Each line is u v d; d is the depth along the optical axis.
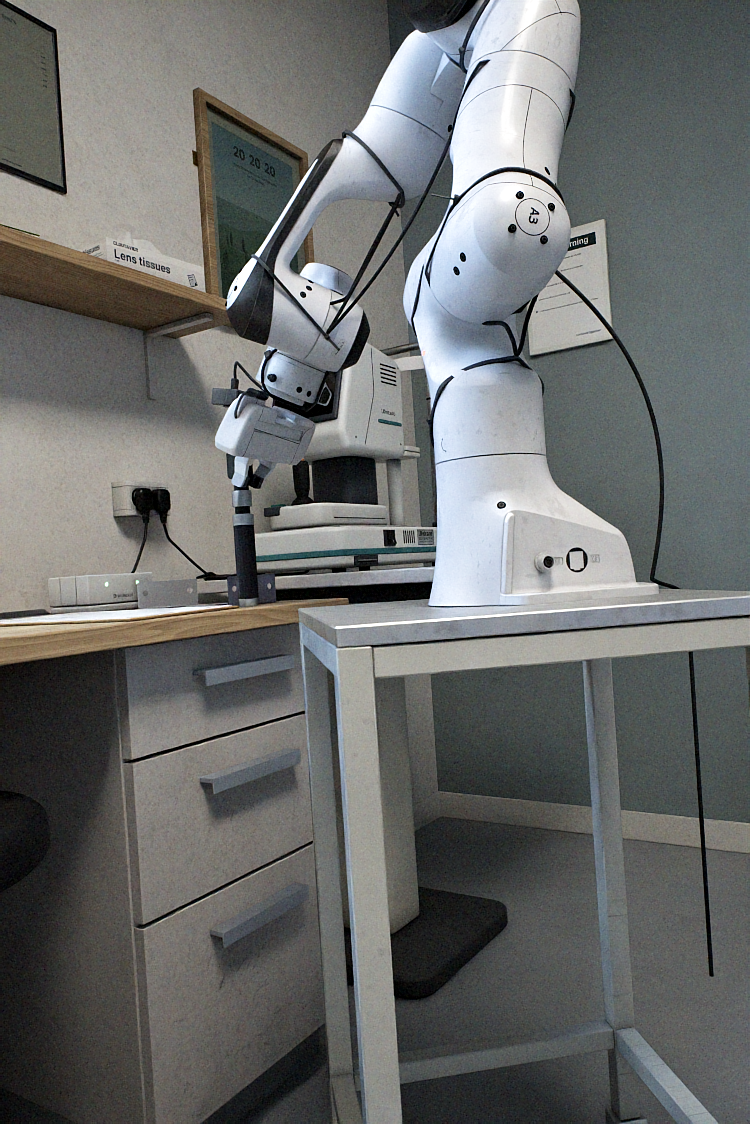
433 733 2.649
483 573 0.788
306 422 1.242
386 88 0.996
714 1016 1.420
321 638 0.763
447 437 0.819
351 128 2.445
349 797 0.635
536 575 0.789
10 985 1.174
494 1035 1.406
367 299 2.467
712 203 2.153
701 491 2.193
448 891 2.034
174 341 1.820
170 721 1.077
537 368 2.425
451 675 2.613
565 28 0.825
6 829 0.813
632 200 2.262
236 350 1.983
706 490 2.186
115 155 1.712
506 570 0.775
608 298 2.291
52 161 1.582
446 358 0.841
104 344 1.664
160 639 1.011
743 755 2.160
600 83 2.298
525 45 0.812
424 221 2.608
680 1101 0.895
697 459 2.195
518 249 0.730
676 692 2.245
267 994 1.200
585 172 2.329
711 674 2.195
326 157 1.004
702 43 2.153
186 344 1.849
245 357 2.008
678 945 1.682
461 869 2.174
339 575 1.533
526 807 2.480
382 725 1.726
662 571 2.254
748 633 0.692
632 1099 1.040
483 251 0.737
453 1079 1.294
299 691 1.296
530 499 0.799
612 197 2.291
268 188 2.109
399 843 1.754
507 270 0.740
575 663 2.394
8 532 1.469
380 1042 0.637
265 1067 1.189
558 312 2.368
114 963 1.051
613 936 1.038
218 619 1.094
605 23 2.285
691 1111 0.878
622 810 2.332
